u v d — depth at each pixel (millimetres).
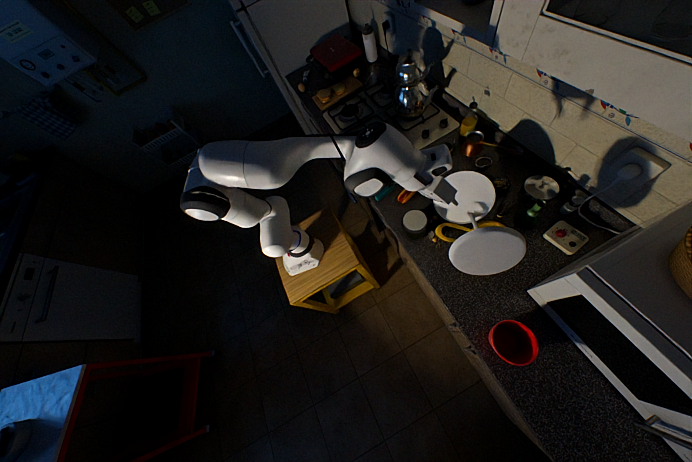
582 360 622
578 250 742
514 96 828
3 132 1866
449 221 839
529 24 367
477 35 459
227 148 478
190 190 515
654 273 460
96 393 1491
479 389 1319
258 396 1561
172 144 2478
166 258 2313
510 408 933
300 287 1099
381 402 1394
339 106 1349
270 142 509
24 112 1777
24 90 1754
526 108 812
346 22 1602
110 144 2253
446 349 1440
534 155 875
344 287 1514
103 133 2164
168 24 1839
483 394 1305
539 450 1161
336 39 1497
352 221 2015
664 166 555
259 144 495
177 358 1440
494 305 726
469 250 597
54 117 1864
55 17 1472
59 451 902
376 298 1675
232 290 1977
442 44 1001
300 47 1587
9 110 1794
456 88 1069
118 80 1928
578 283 497
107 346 1673
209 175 493
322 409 1446
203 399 1632
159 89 2112
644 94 295
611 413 567
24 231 1572
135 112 2157
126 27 1752
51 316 1487
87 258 1864
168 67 2029
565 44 340
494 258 607
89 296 1728
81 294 1691
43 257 1607
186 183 538
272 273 1964
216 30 1992
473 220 784
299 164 562
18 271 1462
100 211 2176
